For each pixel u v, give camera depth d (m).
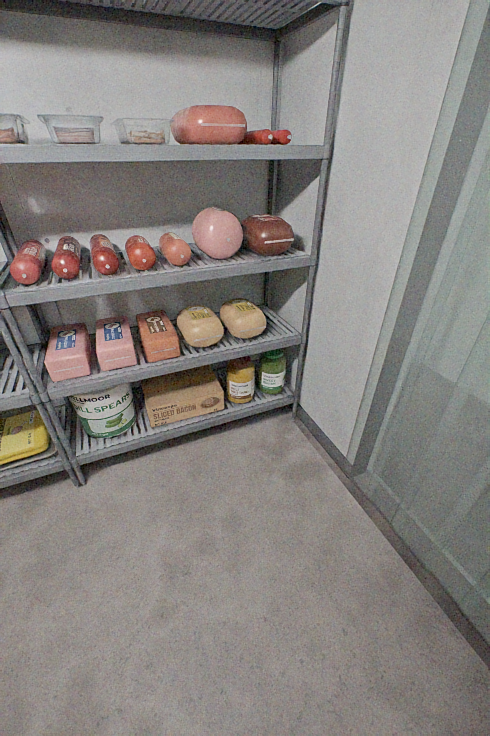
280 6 1.082
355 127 1.105
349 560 1.295
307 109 1.309
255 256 1.410
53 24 1.083
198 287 1.773
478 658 1.044
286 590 1.208
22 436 1.469
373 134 1.044
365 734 0.909
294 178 1.494
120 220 1.459
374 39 0.968
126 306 1.673
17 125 1.175
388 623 1.123
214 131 1.044
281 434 1.872
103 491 1.562
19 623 1.126
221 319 1.665
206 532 1.393
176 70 1.266
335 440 1.660
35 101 1.161
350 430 1.519
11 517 1.453
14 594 1.200
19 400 1.227
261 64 1.361
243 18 1.179
